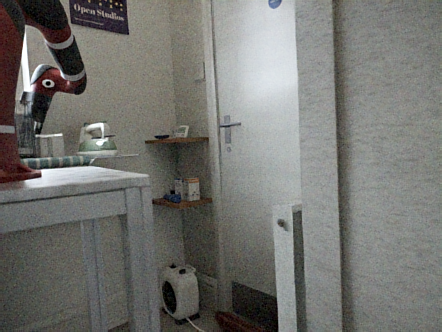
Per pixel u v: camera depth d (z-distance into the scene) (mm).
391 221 566
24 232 1467
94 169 740
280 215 829
